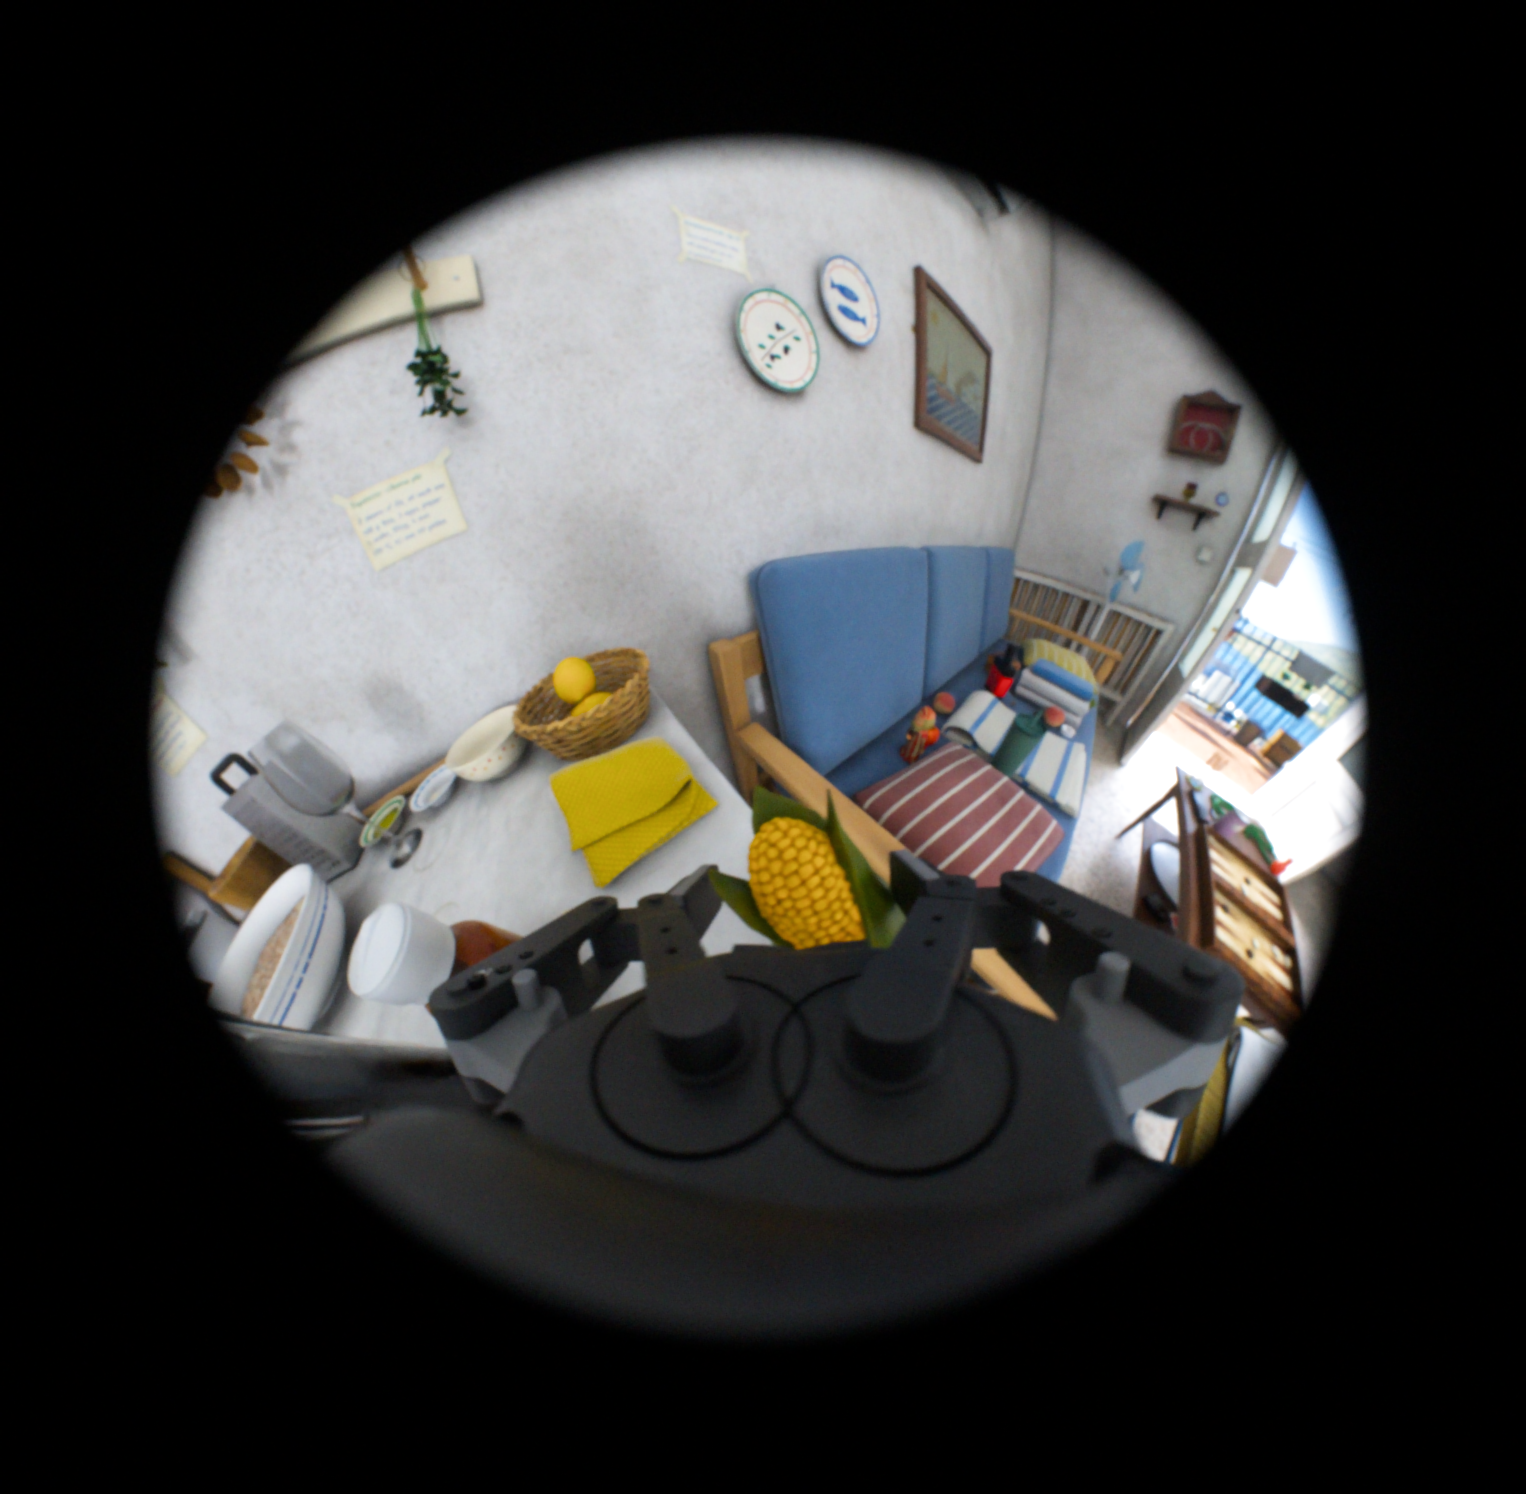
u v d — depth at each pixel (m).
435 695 0.311
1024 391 0.611
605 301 0.136
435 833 0.257
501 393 0.160
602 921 0.068
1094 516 0.887
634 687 0.327
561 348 0.159
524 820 0.270
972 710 0.830
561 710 0.408
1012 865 0.407
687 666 0.591
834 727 0.660
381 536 0.165
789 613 0.475
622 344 0.190
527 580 0.327
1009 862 0.410
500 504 0.247
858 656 0.613
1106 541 0.902
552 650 0.408
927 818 0.509
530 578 0.329
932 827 0.494
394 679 0.256
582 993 0.052
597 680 0.441
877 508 0.626
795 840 0.093
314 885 0.106
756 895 0.098
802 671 0.537
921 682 0.842
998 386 0.535
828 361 0.323
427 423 0.130
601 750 0.337
